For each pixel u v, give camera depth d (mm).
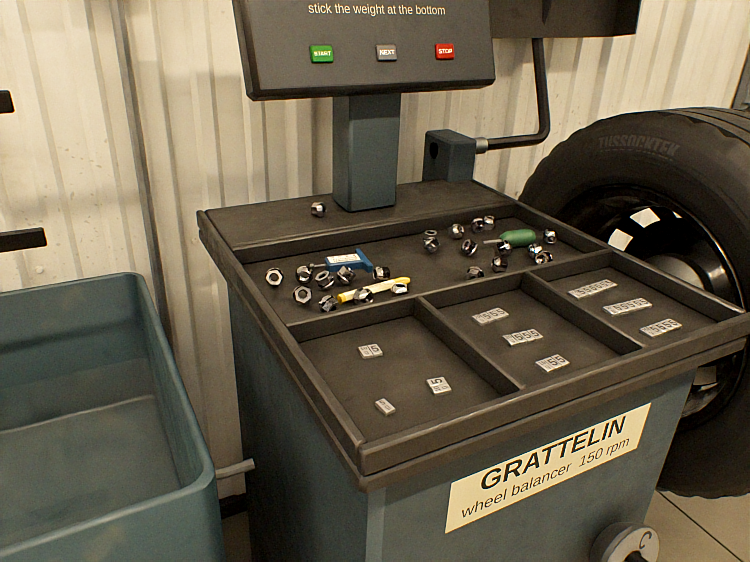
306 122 1099
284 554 967
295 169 1135
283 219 915
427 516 604
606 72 1402
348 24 806
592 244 891
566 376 574
